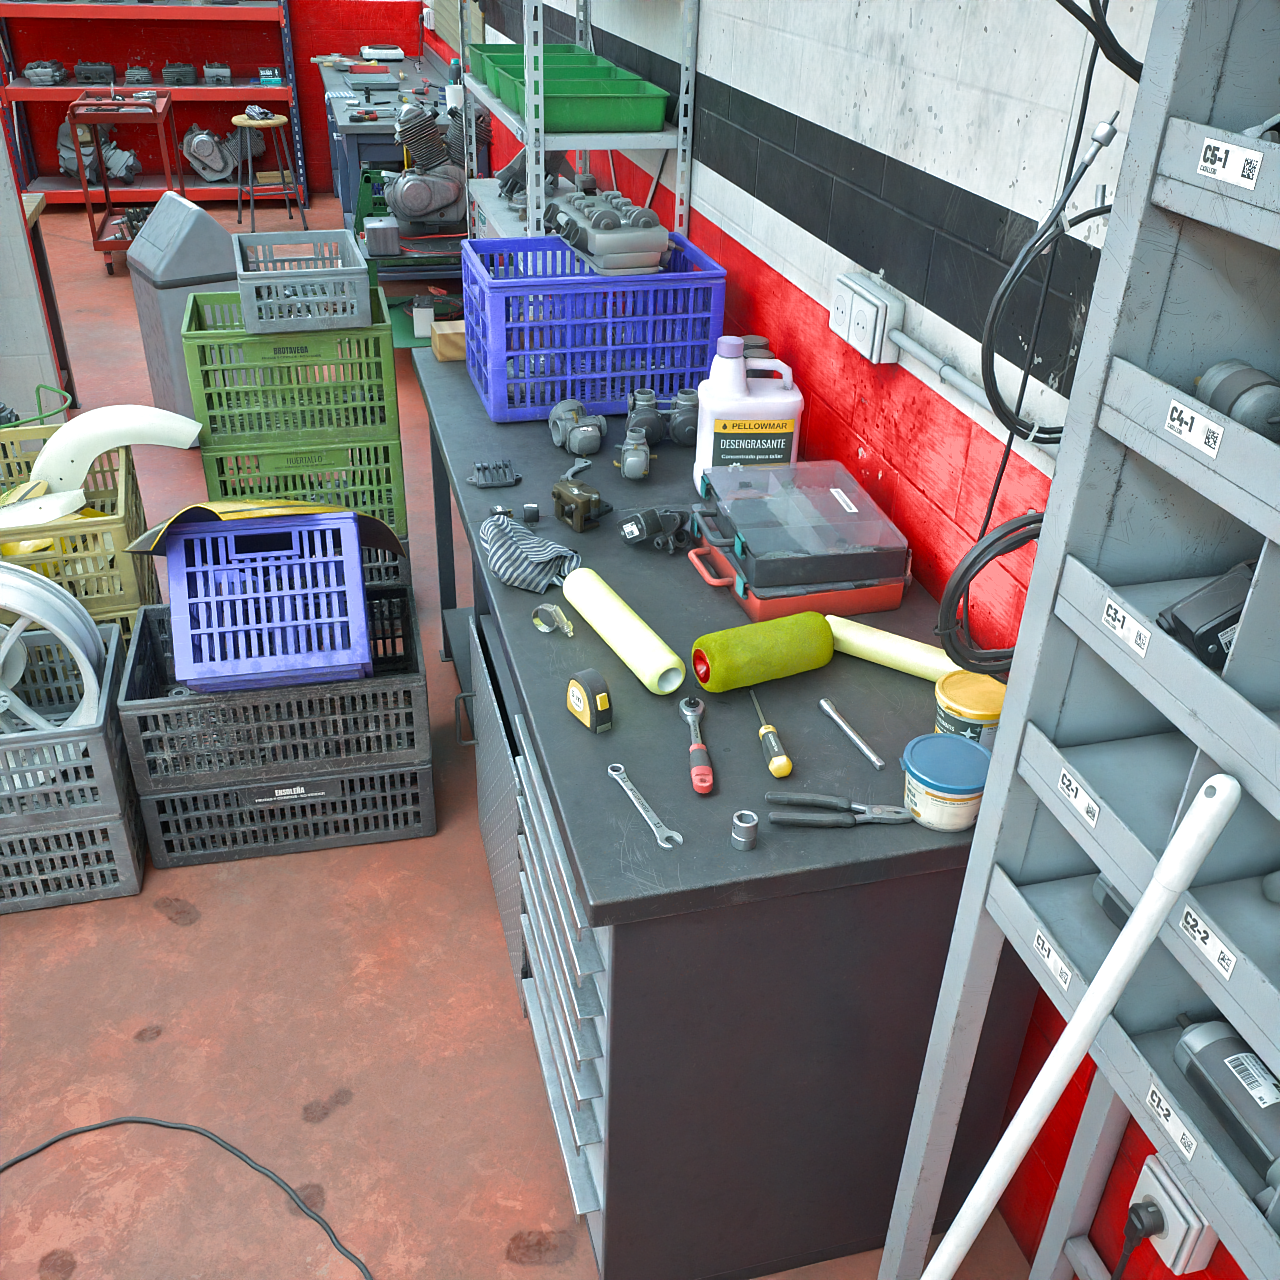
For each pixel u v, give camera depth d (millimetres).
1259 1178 1027
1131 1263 1660
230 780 2556
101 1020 2289
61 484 2967
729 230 2764
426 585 3748
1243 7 891
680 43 2958
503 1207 1991
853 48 2072
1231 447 892
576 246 2472
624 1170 1662
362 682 2509
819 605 1908
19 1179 2007
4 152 3902
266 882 2617
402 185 5169
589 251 2481
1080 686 1197
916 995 1633
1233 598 996
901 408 2042
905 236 1965
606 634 1798
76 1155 2048
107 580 2701
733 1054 1597
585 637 1856
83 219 7548
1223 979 963
